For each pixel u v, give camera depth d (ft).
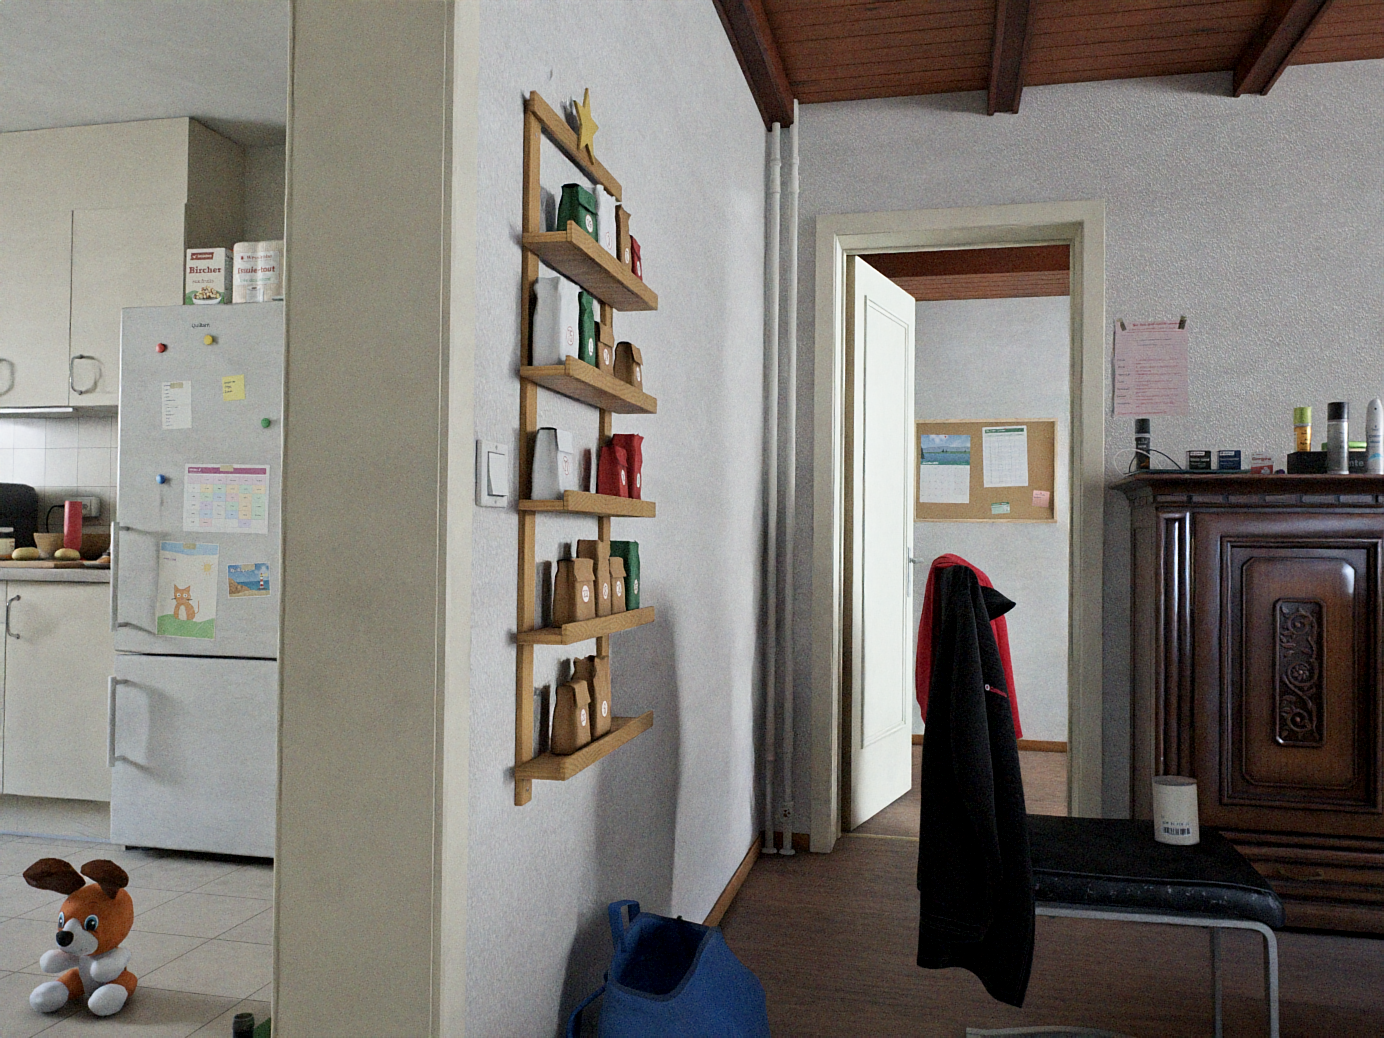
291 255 4.474
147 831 11.301
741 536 10.796
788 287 11.971
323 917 4.386
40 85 11.859
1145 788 10.370
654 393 7.520
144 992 8.054
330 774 4.390
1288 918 9.532
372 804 4.346
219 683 11.144
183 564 11.260
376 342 4.380
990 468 18.054
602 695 5.690
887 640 13.909
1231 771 9.697
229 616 11.132
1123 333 11.318
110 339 12.784
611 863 6.615
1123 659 11.266
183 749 11.224
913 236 12.011
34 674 11.961
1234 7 9.826
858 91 11.747
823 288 11.985
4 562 12.064
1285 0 9.413
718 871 9.797
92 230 12.867
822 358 11.973
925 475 18.288
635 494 6.284
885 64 11.077
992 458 18.050
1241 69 10.803
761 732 12.075
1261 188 11.055
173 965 8.565
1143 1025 7.685
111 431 14.029
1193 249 11.188
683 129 8.295
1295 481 9.460
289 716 4.437
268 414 11.074
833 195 12.028
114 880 7.655
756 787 11.775
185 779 11.212
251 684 11.061
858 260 12.854
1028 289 17.443
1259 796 9.614
